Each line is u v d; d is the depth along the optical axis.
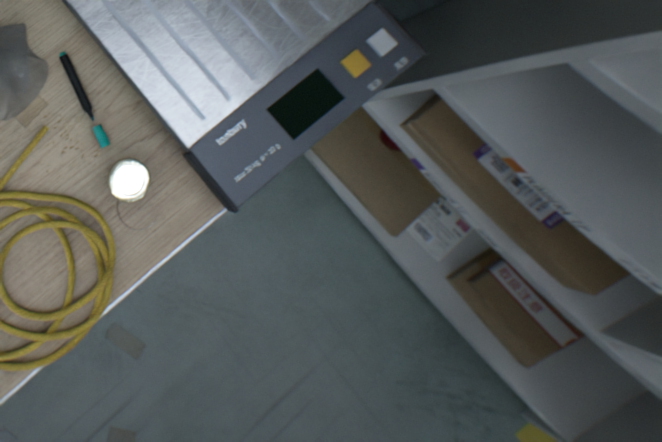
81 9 0.740
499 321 1.463
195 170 0.750
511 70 0.747
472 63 0.821
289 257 1.602
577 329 1.442
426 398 1.537
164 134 0.781
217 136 0.734
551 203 0.870
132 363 1.546
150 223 0.757
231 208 0.715
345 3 0.742
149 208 0.760
